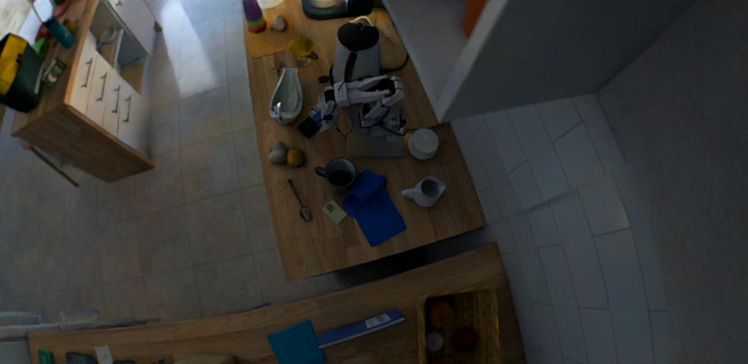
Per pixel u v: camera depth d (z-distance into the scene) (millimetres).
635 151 333
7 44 712
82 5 1166
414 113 967
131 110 1635
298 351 752
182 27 2226
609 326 415
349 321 784
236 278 1666
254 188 1824
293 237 848
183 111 1977
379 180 850
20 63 791
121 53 1790
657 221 306
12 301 1466
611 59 280
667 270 287
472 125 828
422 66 360
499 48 228
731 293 167
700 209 227
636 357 336
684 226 256
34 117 954
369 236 847
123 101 1545
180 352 735
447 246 1304
